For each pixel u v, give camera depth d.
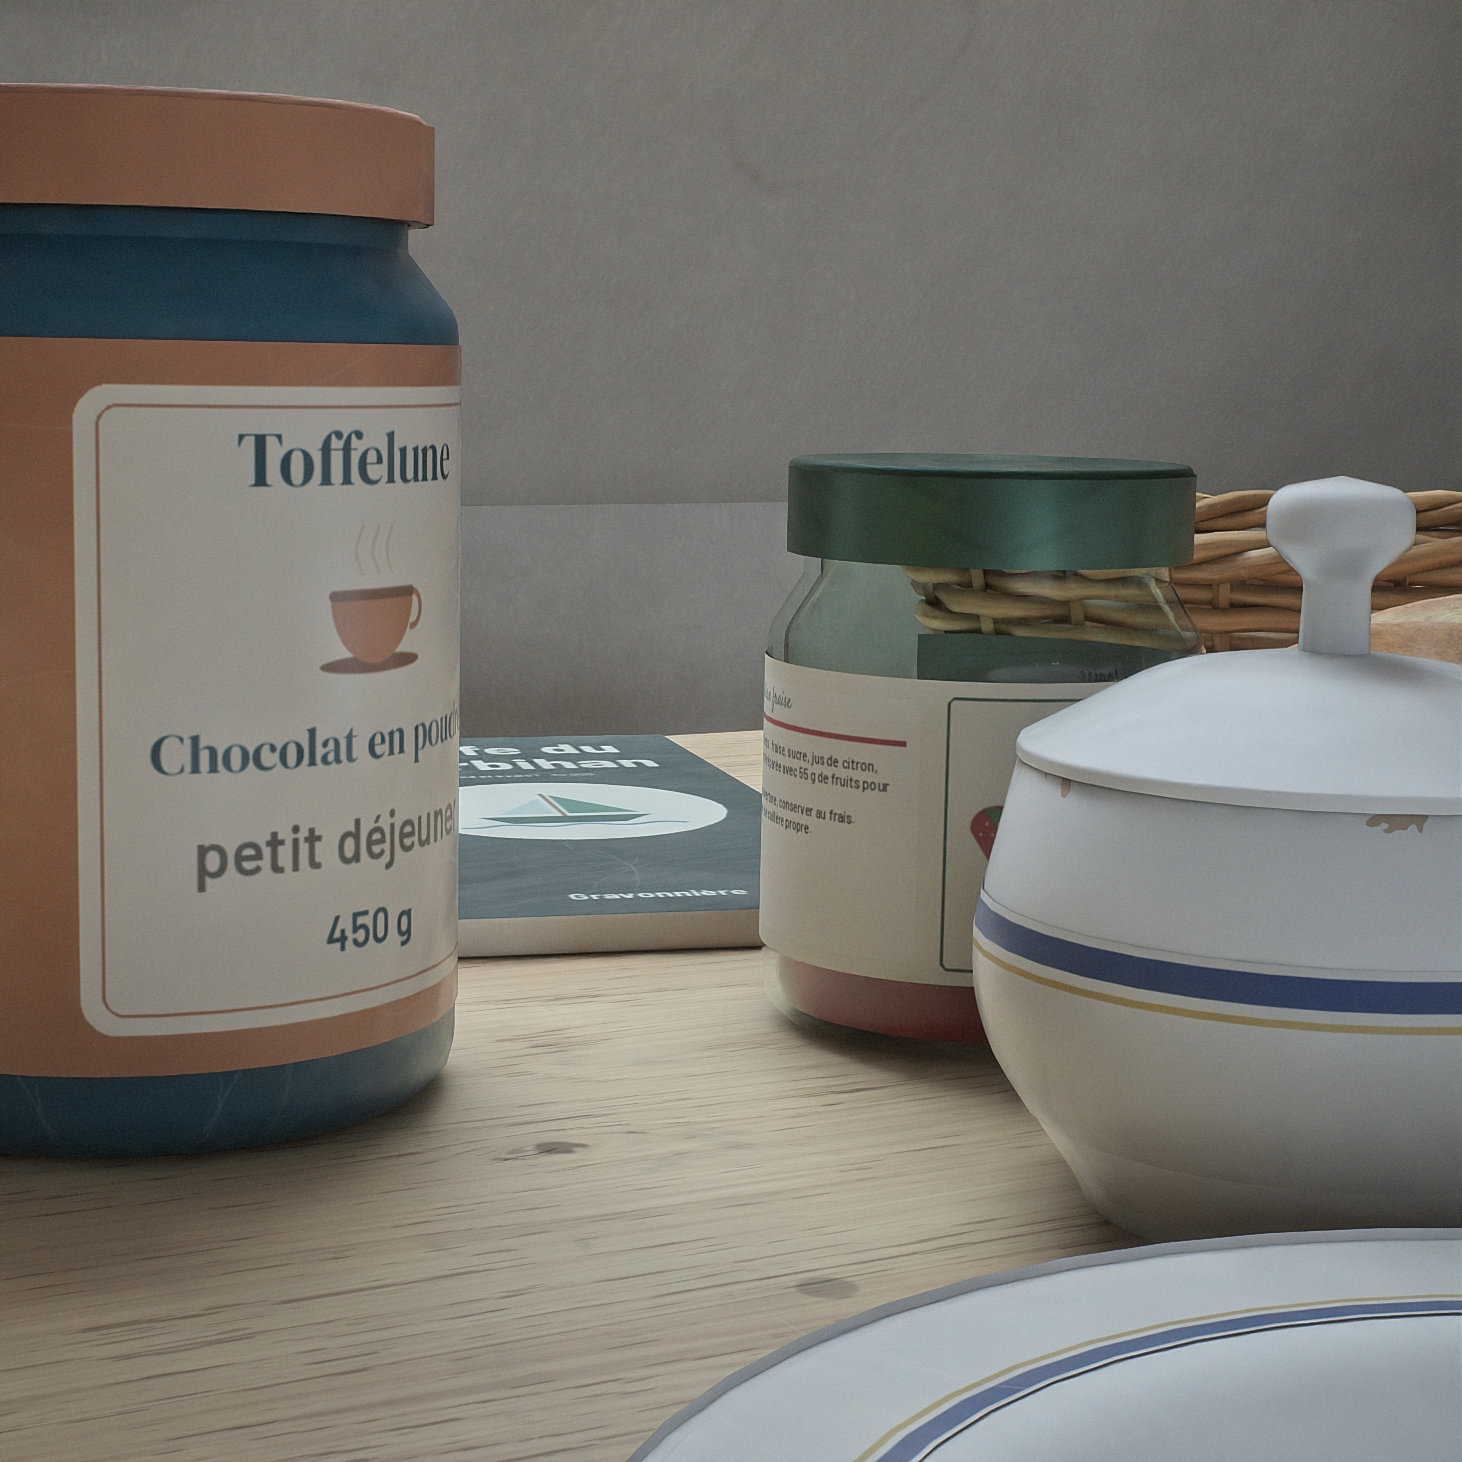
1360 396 1.776
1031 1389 0.266
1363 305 1.698
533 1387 0.310
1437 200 1.639
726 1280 0.347
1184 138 1.513
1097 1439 0.261
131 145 0.372
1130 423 1.709
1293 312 1.677
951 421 1.642
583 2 1.283
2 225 0.376
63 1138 0.386
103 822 0.379
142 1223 0.365
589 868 0.575
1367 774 0.337
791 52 1.356
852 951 0.456
